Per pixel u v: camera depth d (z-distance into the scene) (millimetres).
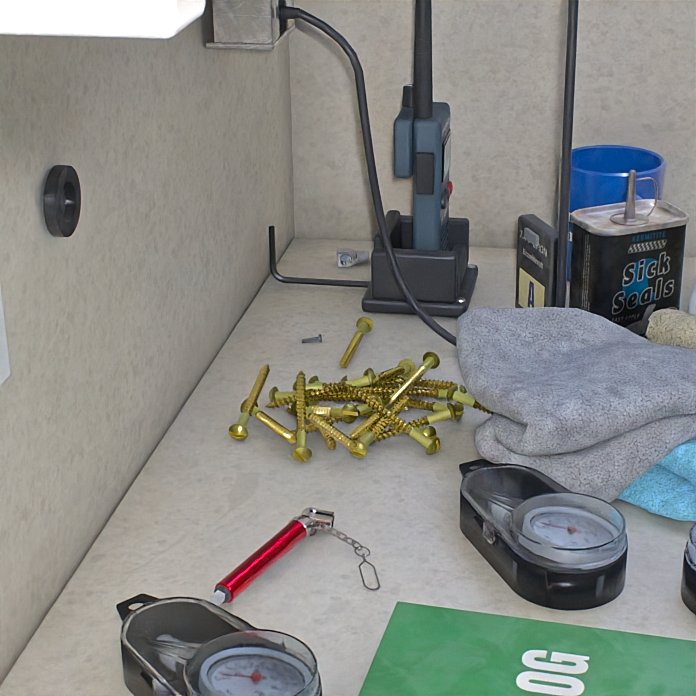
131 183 862
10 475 714
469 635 711
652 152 1173
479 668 687
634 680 677
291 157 1271
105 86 809
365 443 906
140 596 737
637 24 1177
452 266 1100
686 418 847
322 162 1271
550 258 1035
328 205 1286
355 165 1267
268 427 955
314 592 779
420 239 1112
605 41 1186
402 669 687
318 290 1173
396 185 1267
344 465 907
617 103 1204
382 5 1208
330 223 1292
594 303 995
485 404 881
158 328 931
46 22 216
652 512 844
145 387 912
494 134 1234
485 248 1256
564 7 1182
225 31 980
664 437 839
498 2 1190
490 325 918
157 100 900
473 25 1201
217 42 985
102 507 848
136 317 886
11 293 701
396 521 845
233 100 1073
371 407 953
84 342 802
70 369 784
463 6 1196
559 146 1227
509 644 704
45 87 726
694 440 856
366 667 719
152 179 900
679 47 1178
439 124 1076
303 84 1247
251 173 1138
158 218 916
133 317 881
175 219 951
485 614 727
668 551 812
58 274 758
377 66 1229
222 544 825
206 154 1012
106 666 723
